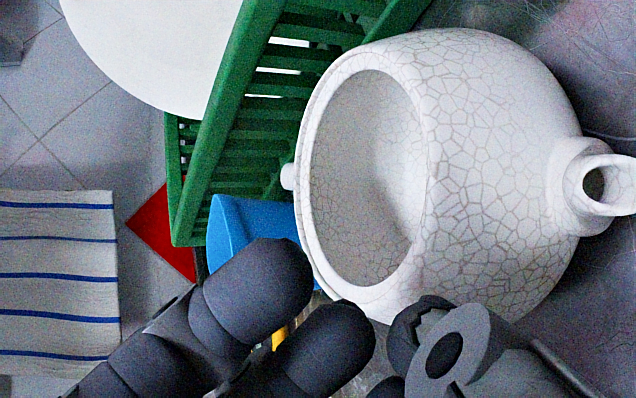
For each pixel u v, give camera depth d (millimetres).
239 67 249
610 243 140
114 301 456
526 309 140
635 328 126
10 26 621
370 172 236
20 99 581
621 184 72
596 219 90
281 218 267
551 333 164
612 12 131
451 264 123
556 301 163
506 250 122
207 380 66
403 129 231
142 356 62
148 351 63
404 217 234
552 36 160
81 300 441
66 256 450
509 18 181
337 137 215
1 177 520
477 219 119
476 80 125
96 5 357
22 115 573
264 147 350
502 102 122
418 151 231
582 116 151
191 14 346
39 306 415
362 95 209
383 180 238
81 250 461
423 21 239
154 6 348
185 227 447
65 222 478
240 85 265
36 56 624
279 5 212
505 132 119
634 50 125
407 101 222
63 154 581
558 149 119
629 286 131
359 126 222
